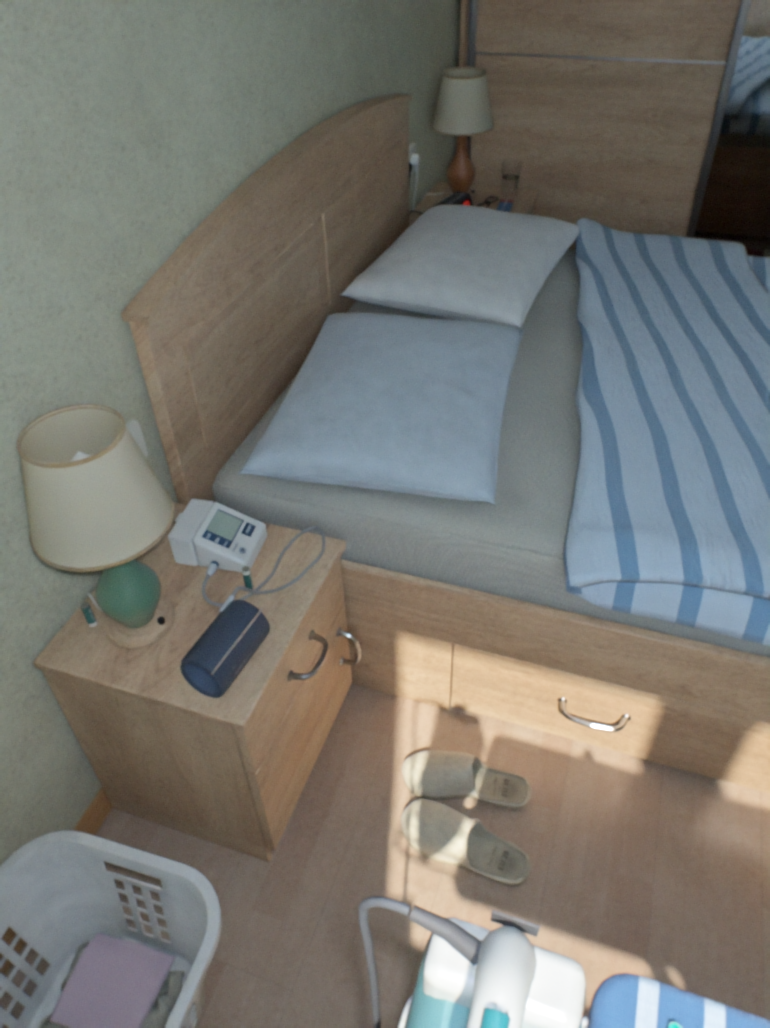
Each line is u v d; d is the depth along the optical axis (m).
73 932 1.392
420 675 1.719
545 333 2.010
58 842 1.290
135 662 1.273
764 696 1.402
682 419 1.617
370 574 1.550
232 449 1.724
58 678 1.305
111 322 1.327
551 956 0.509
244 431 1.762
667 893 1.457
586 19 2.731
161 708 1.249
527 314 2.101
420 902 1.458
